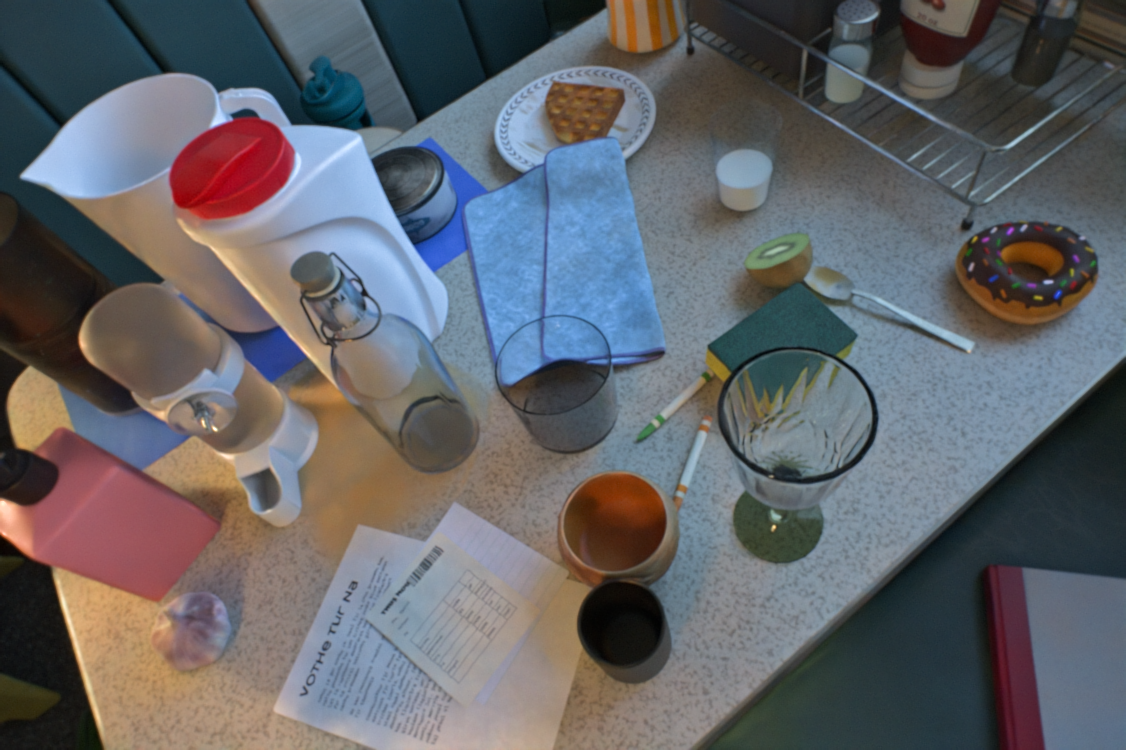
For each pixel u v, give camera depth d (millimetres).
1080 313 573
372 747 495
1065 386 544
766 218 680
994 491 808
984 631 727
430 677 512
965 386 558
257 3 1031
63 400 714
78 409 704
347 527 587
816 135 726
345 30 1122
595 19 896
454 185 778
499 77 867
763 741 711
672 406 585
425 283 638
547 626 518
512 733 485
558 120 764
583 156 729
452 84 1288
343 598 555
